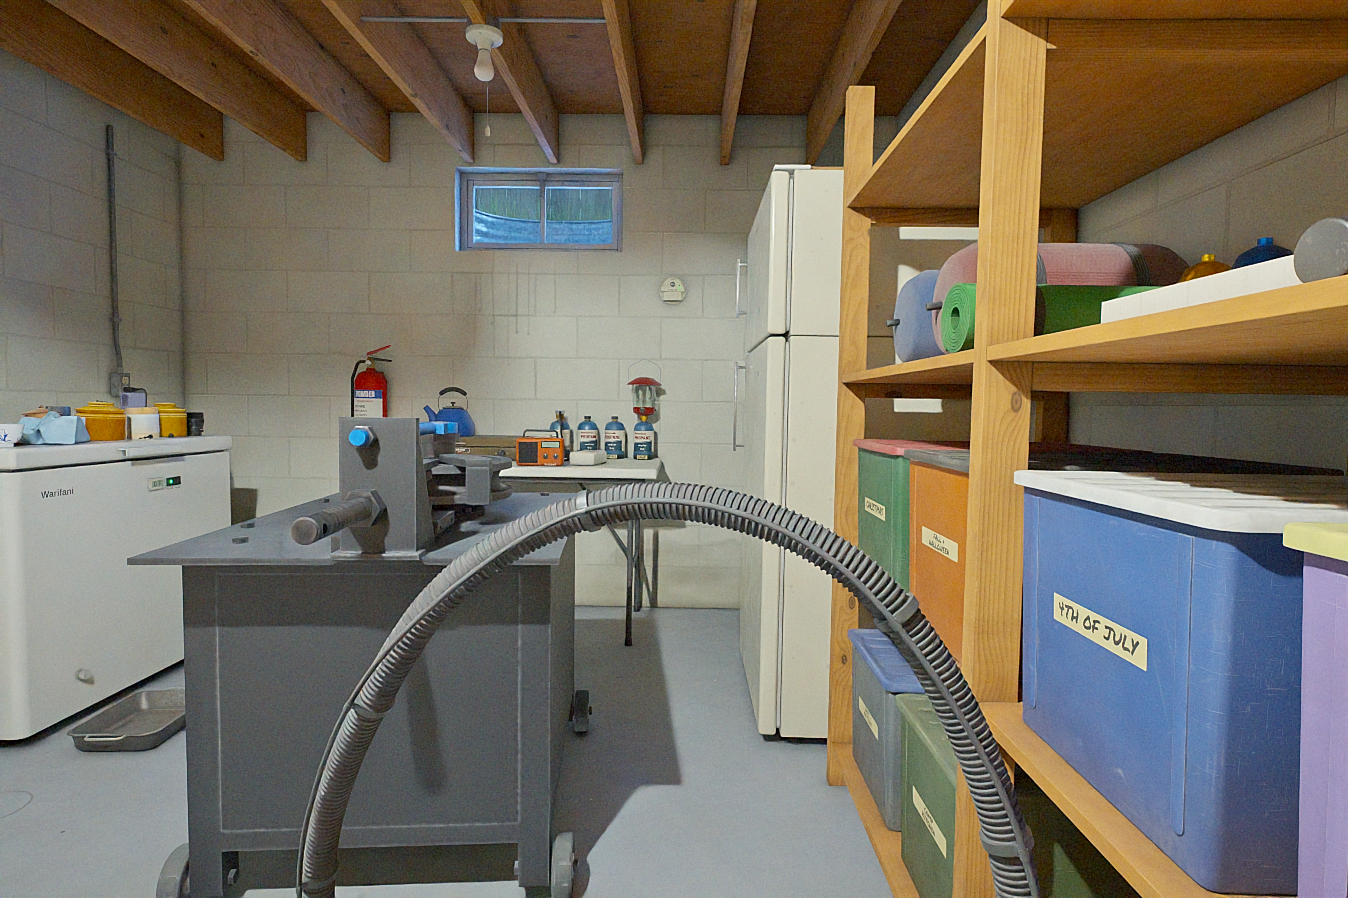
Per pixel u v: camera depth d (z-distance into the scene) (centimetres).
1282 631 56.9
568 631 192.3
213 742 135.5
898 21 255.9
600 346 347.6
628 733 217.3
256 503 355.5
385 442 124.3
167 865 135.7
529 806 140.7
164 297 338.3
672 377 347.7
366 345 349.9
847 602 185.9
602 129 341.7
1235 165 128.4
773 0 243.9
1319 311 45.6
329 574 135.2
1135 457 124.2
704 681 259.4
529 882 141.6
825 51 278.2
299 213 346.9
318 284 348.7
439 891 145.8
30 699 200.7
